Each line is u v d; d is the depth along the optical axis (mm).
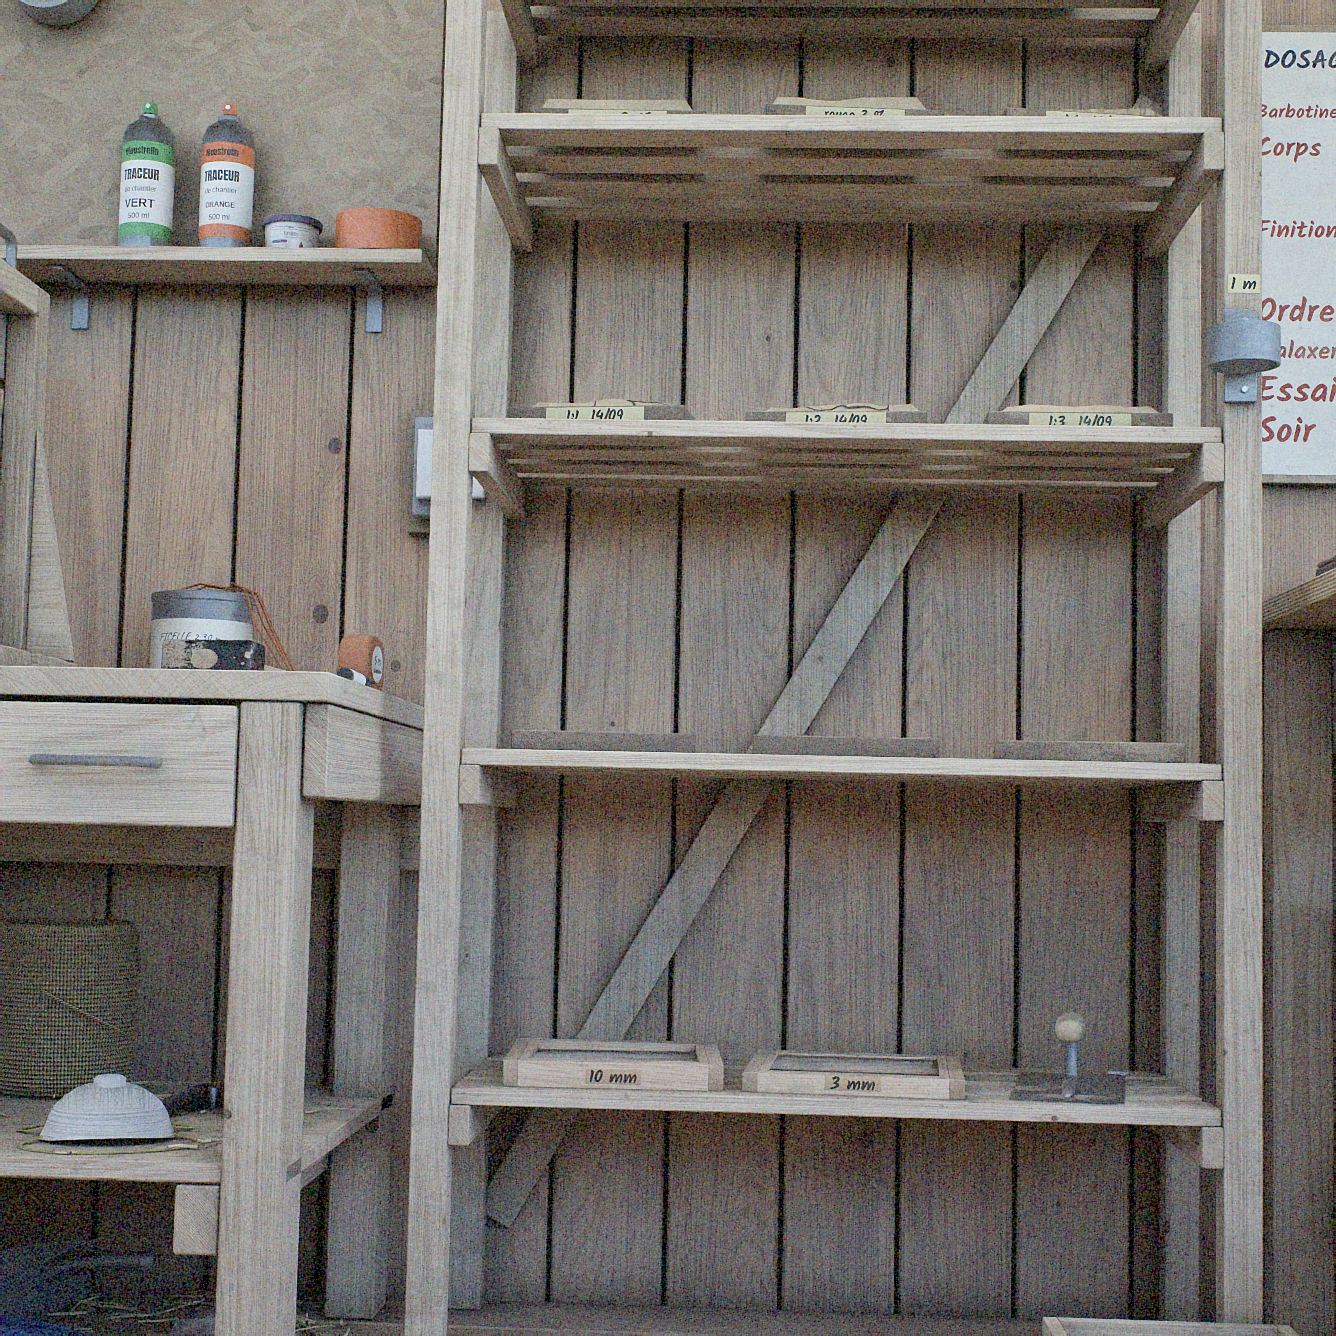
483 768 2249
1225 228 2227
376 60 2649
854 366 2608
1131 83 2621
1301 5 2619
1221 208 2244
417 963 2202
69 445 2647
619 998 2537
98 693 1976
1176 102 2555
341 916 2451
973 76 2632
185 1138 2090
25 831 2557
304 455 2631
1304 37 2592
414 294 2642
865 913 2551
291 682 1968
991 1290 2508
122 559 2640
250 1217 1931
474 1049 2500
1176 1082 2458
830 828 2562
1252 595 2193
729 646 2586
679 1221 2531
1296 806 2453
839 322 2613
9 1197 2572
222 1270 1928
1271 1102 2436
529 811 2581
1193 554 2508
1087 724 2558
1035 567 2576
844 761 2204
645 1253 2530
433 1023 2196
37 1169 1954
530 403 2623
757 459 2370
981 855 2551
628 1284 2528
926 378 2603
